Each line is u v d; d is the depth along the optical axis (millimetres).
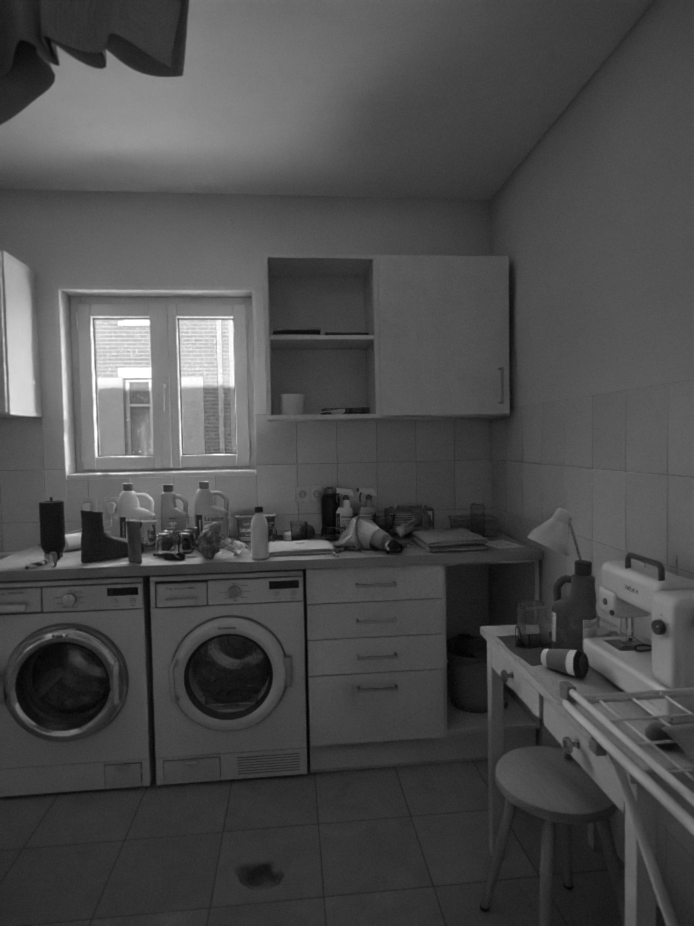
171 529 2572
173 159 2453
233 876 1826
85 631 2215
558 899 1711
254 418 2985
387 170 2589
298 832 2026
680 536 1546
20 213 2712
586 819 1406
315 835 2009
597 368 1949
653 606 1267
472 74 1919
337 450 2900
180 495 2677
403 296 2568
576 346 2088
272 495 2876
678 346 1543
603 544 1932
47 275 2735
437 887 1766
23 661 2186
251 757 2329
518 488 2640
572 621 1592
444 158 2489
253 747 2327
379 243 2883
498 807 1868
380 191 2806
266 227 2826
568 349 2148
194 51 1781
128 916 1679
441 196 2877
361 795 2231
